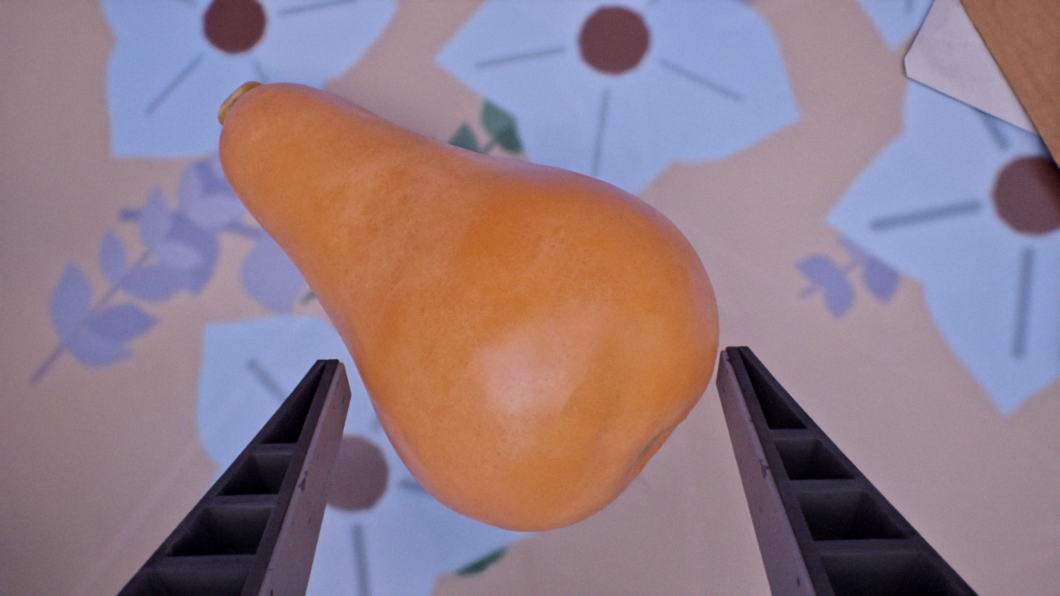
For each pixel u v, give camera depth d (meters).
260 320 0.182
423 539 0.177
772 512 0.110
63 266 0.186
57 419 0.184
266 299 0.182
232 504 0.112
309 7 0.186
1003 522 0.170
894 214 0.175
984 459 0.171
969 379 0.172
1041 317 0.172
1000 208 0.174
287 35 0.186
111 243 0.185
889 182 0.176
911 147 0.176
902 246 0.175
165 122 0.186
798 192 0.177
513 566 0.176
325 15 0.185
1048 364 0.172
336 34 0.185
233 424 0.181
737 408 0.129
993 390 0.172
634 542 0.175
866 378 0.174
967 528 0.171
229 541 0.117
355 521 0.178
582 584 0.175
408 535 0.177
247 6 0.187
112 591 0.181
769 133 0.178
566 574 0.175
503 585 0.176
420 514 0.178
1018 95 0.171
